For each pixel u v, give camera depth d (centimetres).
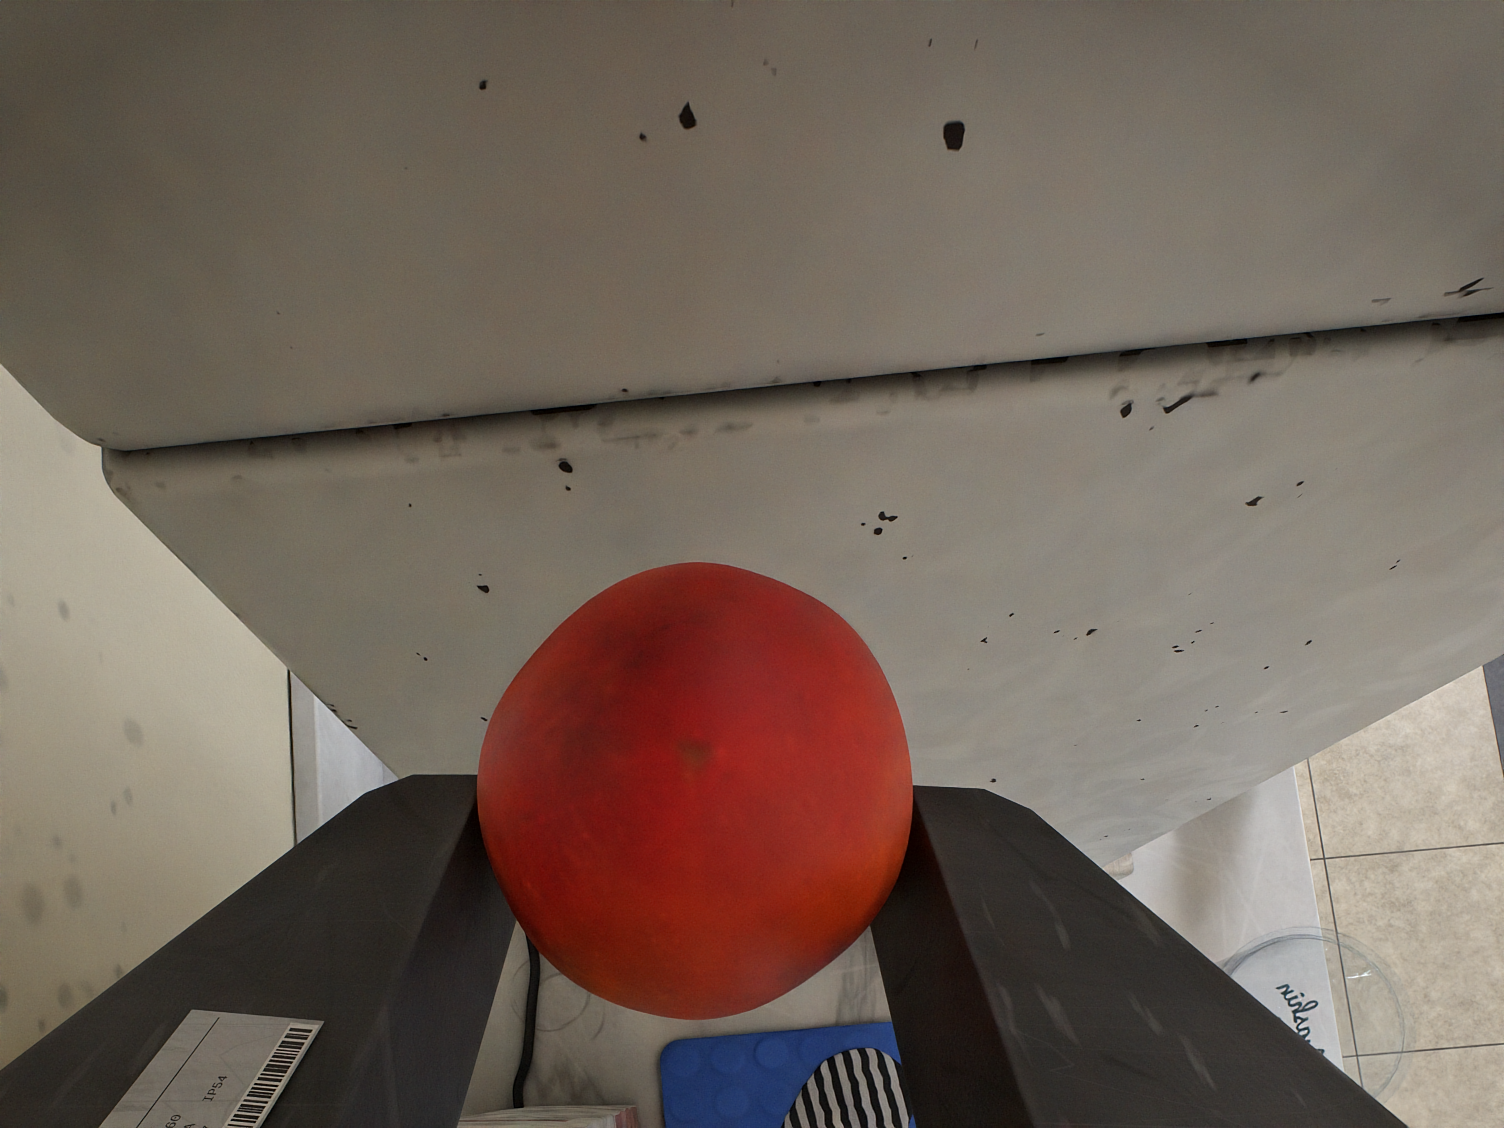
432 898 7.5
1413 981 132.4
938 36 6.7
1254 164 7.9
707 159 7.4
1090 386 10.5
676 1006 8.3
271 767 35.1
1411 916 133.4
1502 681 136.3
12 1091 5.8
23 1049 20.9
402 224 7.8
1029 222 8.3
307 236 7.8
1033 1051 6.1
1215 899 42.6
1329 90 7.3
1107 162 7.8
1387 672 19.5
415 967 7.0
